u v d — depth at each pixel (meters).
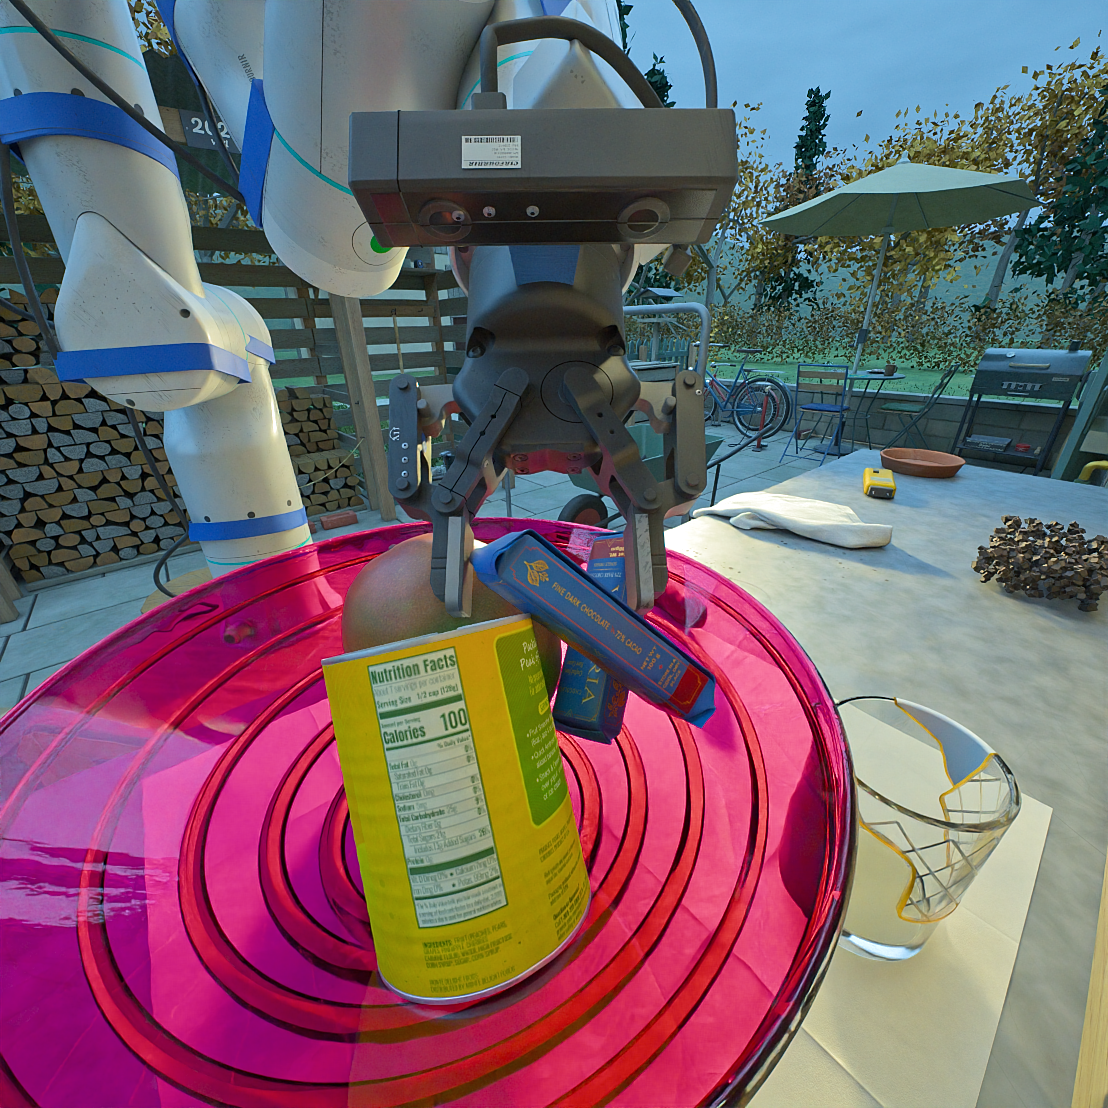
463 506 0.191
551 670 0.237
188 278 0.413
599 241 0.170
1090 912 0.239
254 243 2.917
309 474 3.074
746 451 4.691
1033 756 0.328
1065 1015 0.202
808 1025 0.204
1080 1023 0.199
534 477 4.006
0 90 0.329
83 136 0.340
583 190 0.147
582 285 0.189
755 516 0.718
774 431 4.941
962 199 3.733
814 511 0.704
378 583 0.223
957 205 3.825
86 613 2.169
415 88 0.229
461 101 0.233
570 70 0.169
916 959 0.224
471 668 0.141
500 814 0.137
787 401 4.760
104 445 2.386
